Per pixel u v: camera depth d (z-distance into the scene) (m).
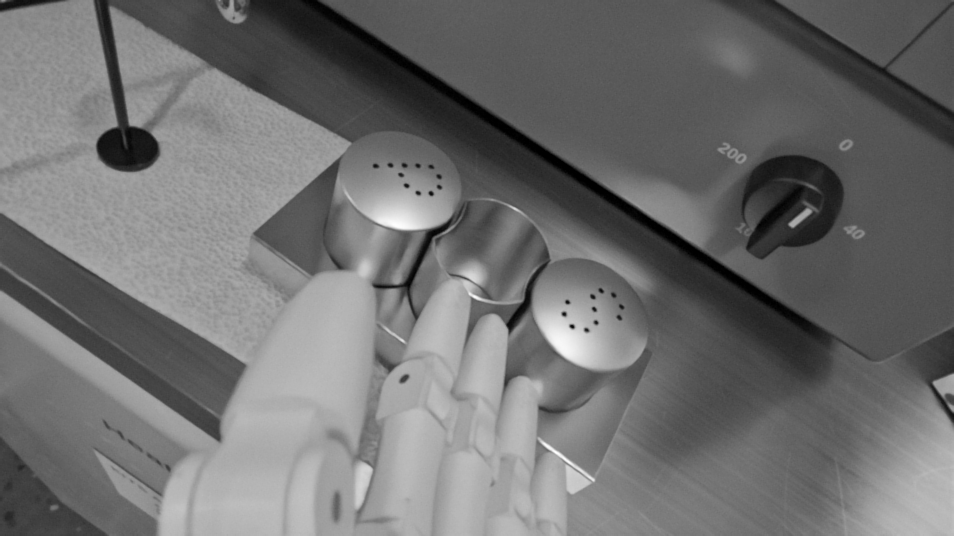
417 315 0.242
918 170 0.237
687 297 0.318
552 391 0.227
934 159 0.232
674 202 0.299
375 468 0.131
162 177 0.265
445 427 0.147
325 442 0.063
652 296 0.311
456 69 0.308
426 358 0.155
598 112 0.286
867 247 0.268
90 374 0.286
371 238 0.221
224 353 0.237
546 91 0.292
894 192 0.247
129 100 0.279
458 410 0.162
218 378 0.232
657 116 0.274
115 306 0.234
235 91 0.298
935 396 0.333
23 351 0.314
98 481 0.533
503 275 0.265
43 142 0.257
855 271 0.278
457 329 0.165
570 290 0.221
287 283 0.249
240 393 0.069
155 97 0.284
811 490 0.282
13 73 0.269
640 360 0.265
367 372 0.078
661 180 0.294
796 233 0.260
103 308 0.233
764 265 0.298
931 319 0.276
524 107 0.303
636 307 0.228
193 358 0.233
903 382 0.332
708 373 0.298
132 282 0.239
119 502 0.564
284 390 0.067
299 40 0.328
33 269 0.232
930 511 0.295
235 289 0.250
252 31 0.322
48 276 0.233
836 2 0.205
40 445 0.561
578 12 0.259
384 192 0.218
